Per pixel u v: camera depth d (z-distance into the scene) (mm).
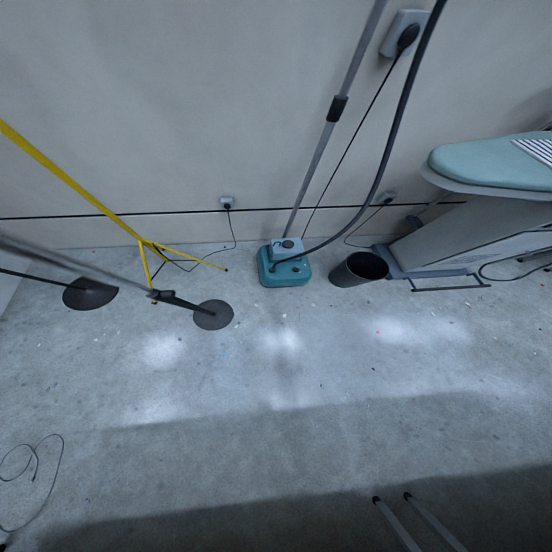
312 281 1284
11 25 385
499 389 989
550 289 1295
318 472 817
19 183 770
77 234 1178
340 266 1100
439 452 859
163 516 745
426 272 1257
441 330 1137
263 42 433
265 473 812
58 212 962
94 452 832
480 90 559
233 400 939
